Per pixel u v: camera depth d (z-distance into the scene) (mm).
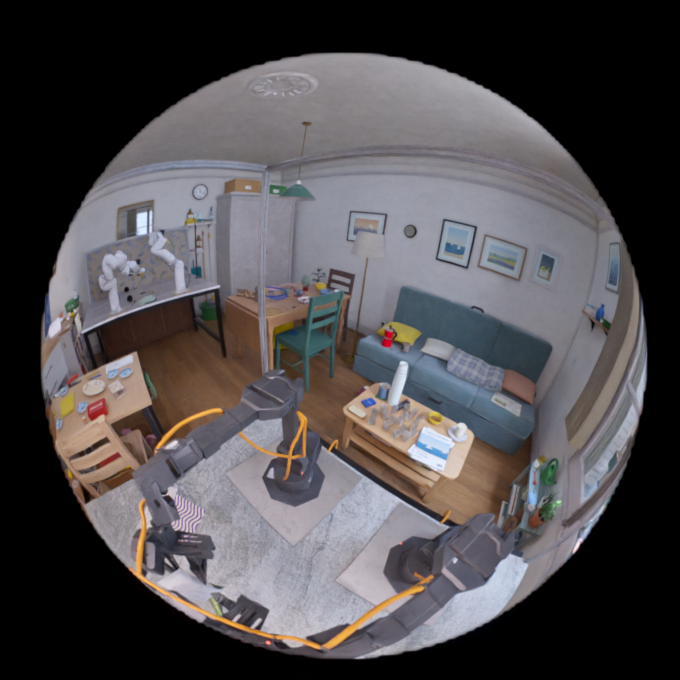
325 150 2314
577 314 1573
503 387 1818
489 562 190
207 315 3341
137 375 1008
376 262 2988
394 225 2626
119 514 389
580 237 1252
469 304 2401
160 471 229
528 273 1838
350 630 96
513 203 1643
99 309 1444
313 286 2820
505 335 2053
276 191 3100
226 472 704
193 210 2618
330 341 2270
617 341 617
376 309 3256
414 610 138
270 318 1851
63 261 1025
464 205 2002
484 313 2241
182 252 2423
